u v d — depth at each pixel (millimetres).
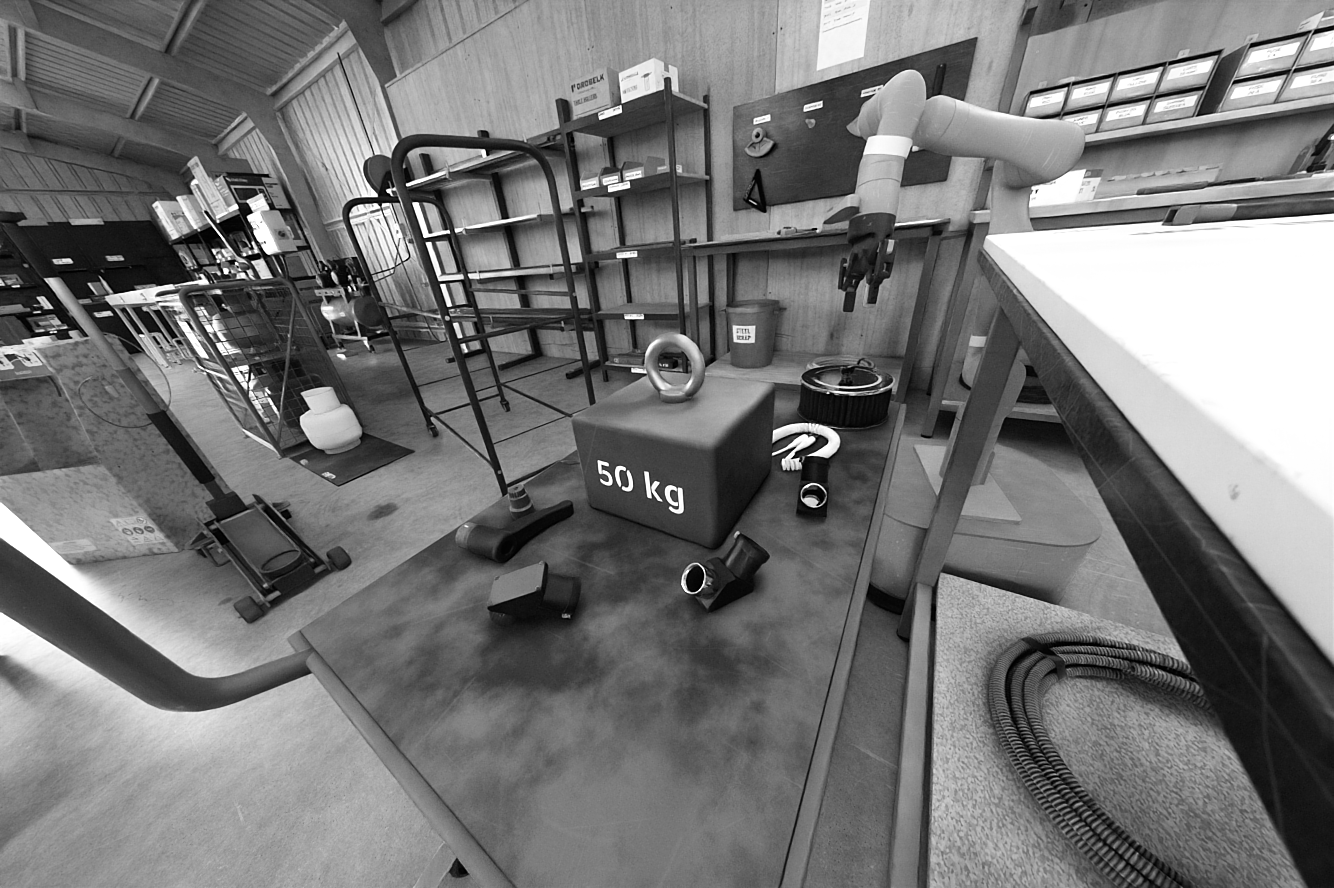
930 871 484
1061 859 482
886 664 930
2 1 3525
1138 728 590
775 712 315
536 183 3132
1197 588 76
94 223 7012
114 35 4008
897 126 630
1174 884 430
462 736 322
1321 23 1151
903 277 2127
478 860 259
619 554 493
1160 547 88
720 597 400
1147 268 243
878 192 657
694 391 507
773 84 2059
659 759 295
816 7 1847
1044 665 647
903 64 1765
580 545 515
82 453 1526
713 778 281
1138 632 717
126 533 1556
